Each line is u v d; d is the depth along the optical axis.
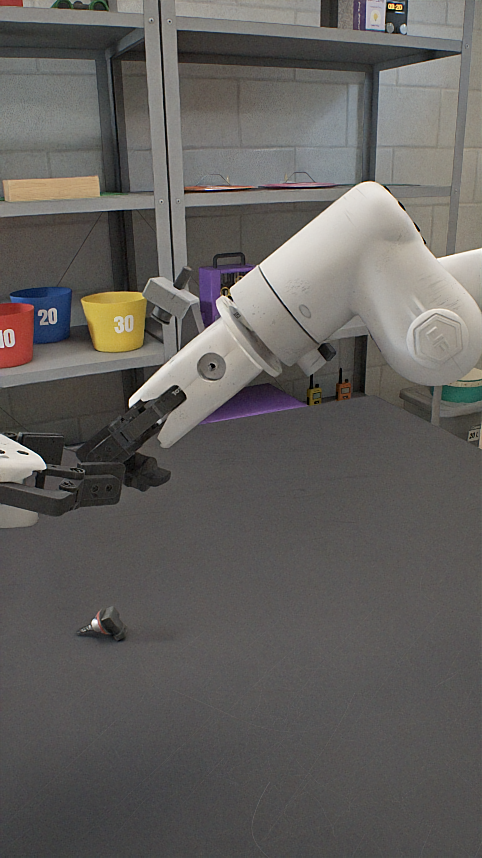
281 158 2.108
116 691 0.708
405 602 0.843
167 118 1.468
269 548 0.973
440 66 2.242
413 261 0.440
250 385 2.346
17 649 0.774
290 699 0.693
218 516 1.066
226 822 0.559
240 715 0.673
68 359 1.626
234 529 1.026
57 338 1.794
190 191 1.786
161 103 1.451
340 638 0.782
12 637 0.794
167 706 0.687
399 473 1.199
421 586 0.875
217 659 0.753
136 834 0.550
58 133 1.803
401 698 0.689
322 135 2.142
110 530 1.031
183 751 0.632
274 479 1.188
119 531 1.028
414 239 0.442
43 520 1.065
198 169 2.006
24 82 1.724
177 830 0.553
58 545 0.992
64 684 0.719
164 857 0.530
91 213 1.915
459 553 0.947
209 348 0.467
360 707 0.679
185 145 1.964
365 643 0.772
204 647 0.773
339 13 1.779
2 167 1.772
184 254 1.593
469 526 1.017
